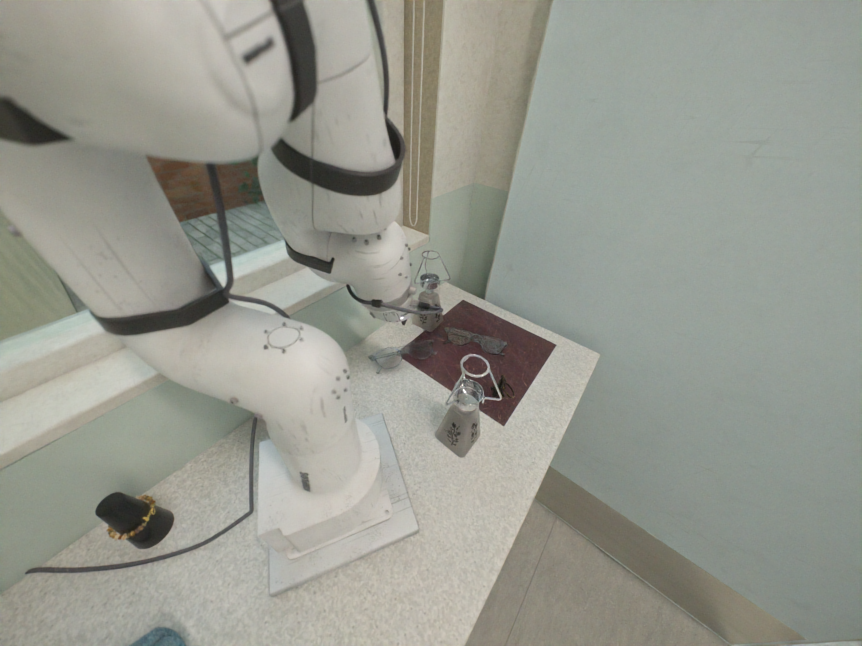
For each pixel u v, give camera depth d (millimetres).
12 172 141
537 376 585
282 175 233
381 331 665
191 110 96
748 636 787
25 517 305
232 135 110
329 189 218
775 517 596
